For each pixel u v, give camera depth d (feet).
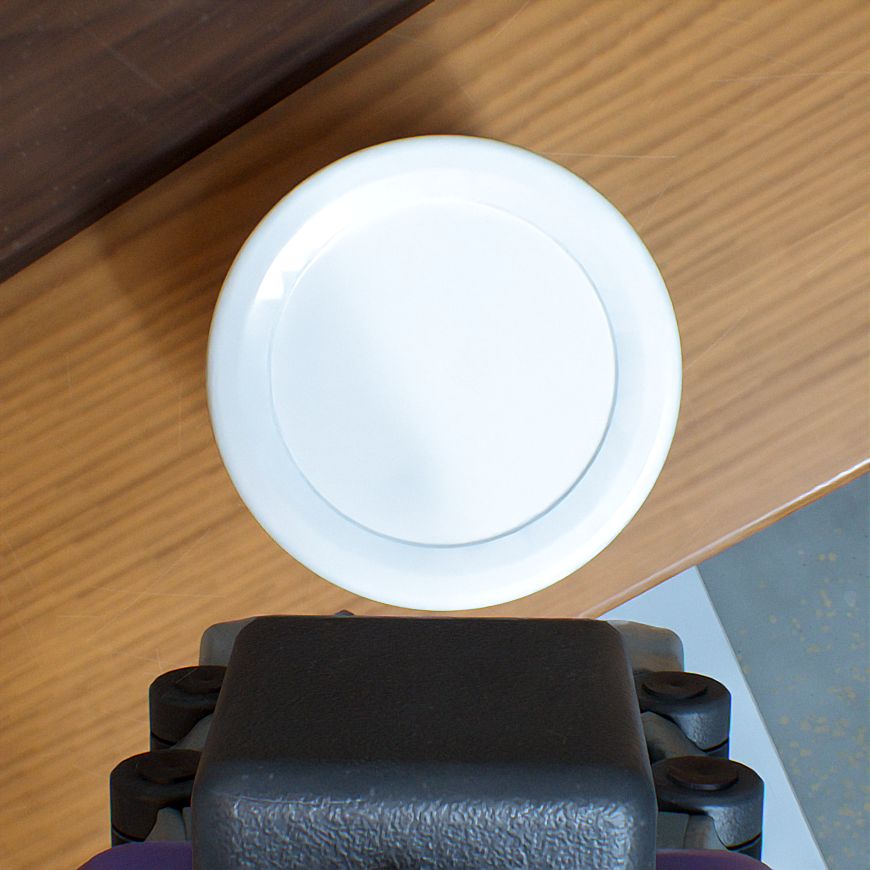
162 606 1.756
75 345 1.761
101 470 1.759
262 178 1.751
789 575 4.651
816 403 1.722
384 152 1.421
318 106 1.749
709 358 1.728
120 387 1.759
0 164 1.692
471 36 1.741
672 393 1.409
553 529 1.414
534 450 1.423
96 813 1.759
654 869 0.526
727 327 1.727
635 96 1.732
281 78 1.683
